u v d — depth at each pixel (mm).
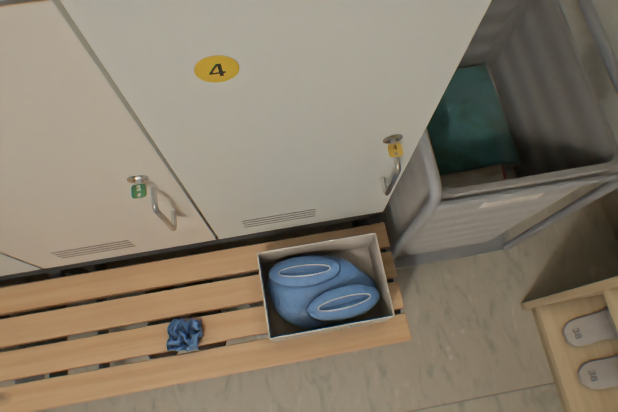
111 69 492
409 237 1089
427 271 1591
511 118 1302
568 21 1456
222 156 729
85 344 1092
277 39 494
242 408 1452
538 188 925
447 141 1249
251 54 510
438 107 1274
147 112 579
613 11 1448
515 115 1280
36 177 685
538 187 926
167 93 549
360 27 500
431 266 1597
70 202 789
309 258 1081
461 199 917
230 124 642
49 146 612
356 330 1111
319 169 848
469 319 1545
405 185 1129
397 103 670
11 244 927
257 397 1462
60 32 431
